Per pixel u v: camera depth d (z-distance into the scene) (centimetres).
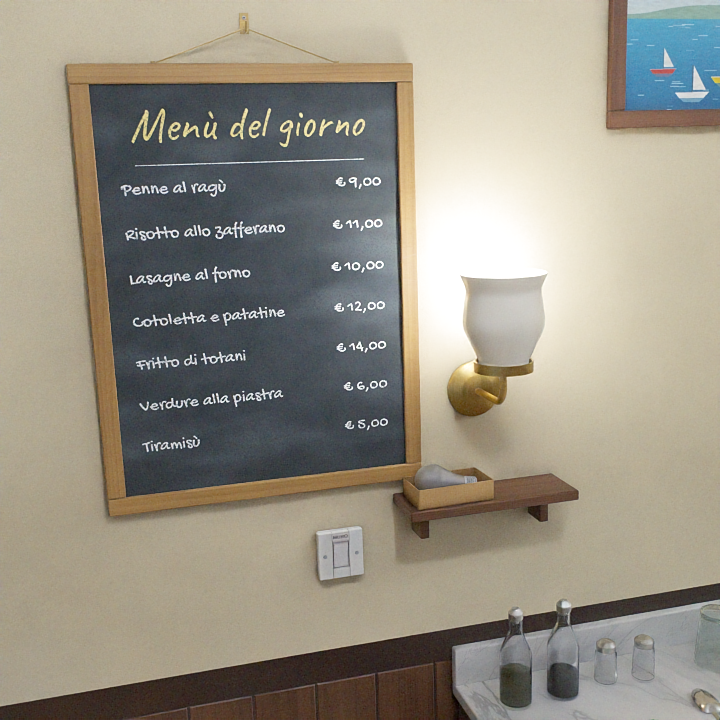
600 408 165.0
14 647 144.6
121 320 138.3
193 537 149.0
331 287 146.1
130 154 134.2
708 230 164.1
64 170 133.4
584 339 161.6
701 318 167.1
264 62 138.1
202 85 135.1
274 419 147.7
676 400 169.0
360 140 143.0
